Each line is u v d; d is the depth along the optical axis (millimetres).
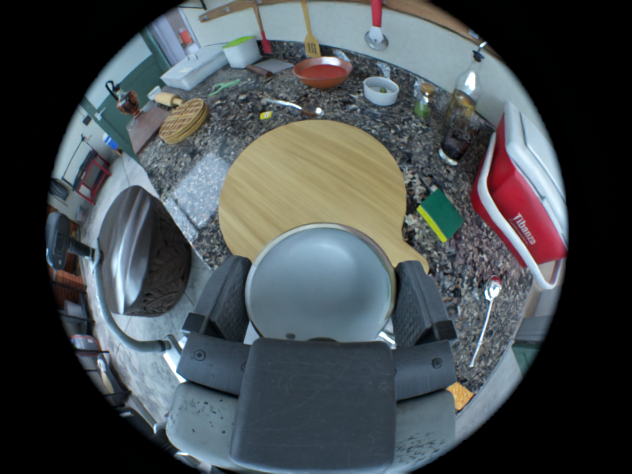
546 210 130
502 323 246
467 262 306
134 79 978
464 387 213
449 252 319
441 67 298
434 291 85
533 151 127
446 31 178
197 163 463
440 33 197
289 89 507
